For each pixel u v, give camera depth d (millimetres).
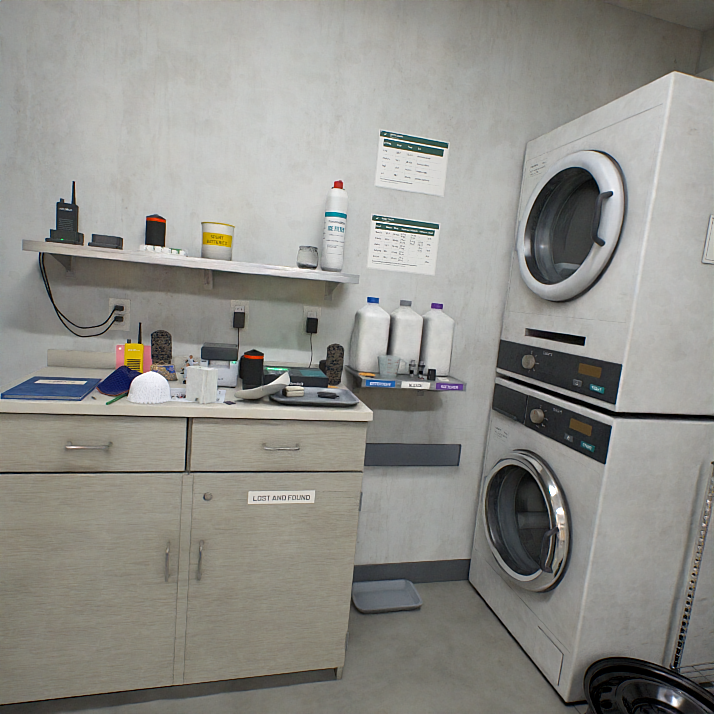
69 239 1526
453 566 2222
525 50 1939
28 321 1652
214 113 1695
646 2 1968
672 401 1478
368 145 1844
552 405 1707
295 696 1520
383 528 2115
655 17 2058
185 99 1666
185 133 1682
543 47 1956
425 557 2191
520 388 1906
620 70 2056
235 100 1705
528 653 1765
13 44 1523
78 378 1467
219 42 1665
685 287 1424
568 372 1636
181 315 1772
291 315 1871
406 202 1915
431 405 2080
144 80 1627
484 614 2014
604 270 1520
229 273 1790
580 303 1605
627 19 2028
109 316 1633
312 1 1717
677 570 1595
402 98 1848
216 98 1689
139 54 1611
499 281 2069
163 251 1557
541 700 1594
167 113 1659
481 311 2070
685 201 1377
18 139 1565
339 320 1921
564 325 1675
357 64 1788
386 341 1802
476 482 2196
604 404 1477
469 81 1902
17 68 1535
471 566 2197
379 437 2043
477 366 2106
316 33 1737
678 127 1333
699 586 1632
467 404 2123
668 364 1452
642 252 1372
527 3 1911
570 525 1604
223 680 1553
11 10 1508
